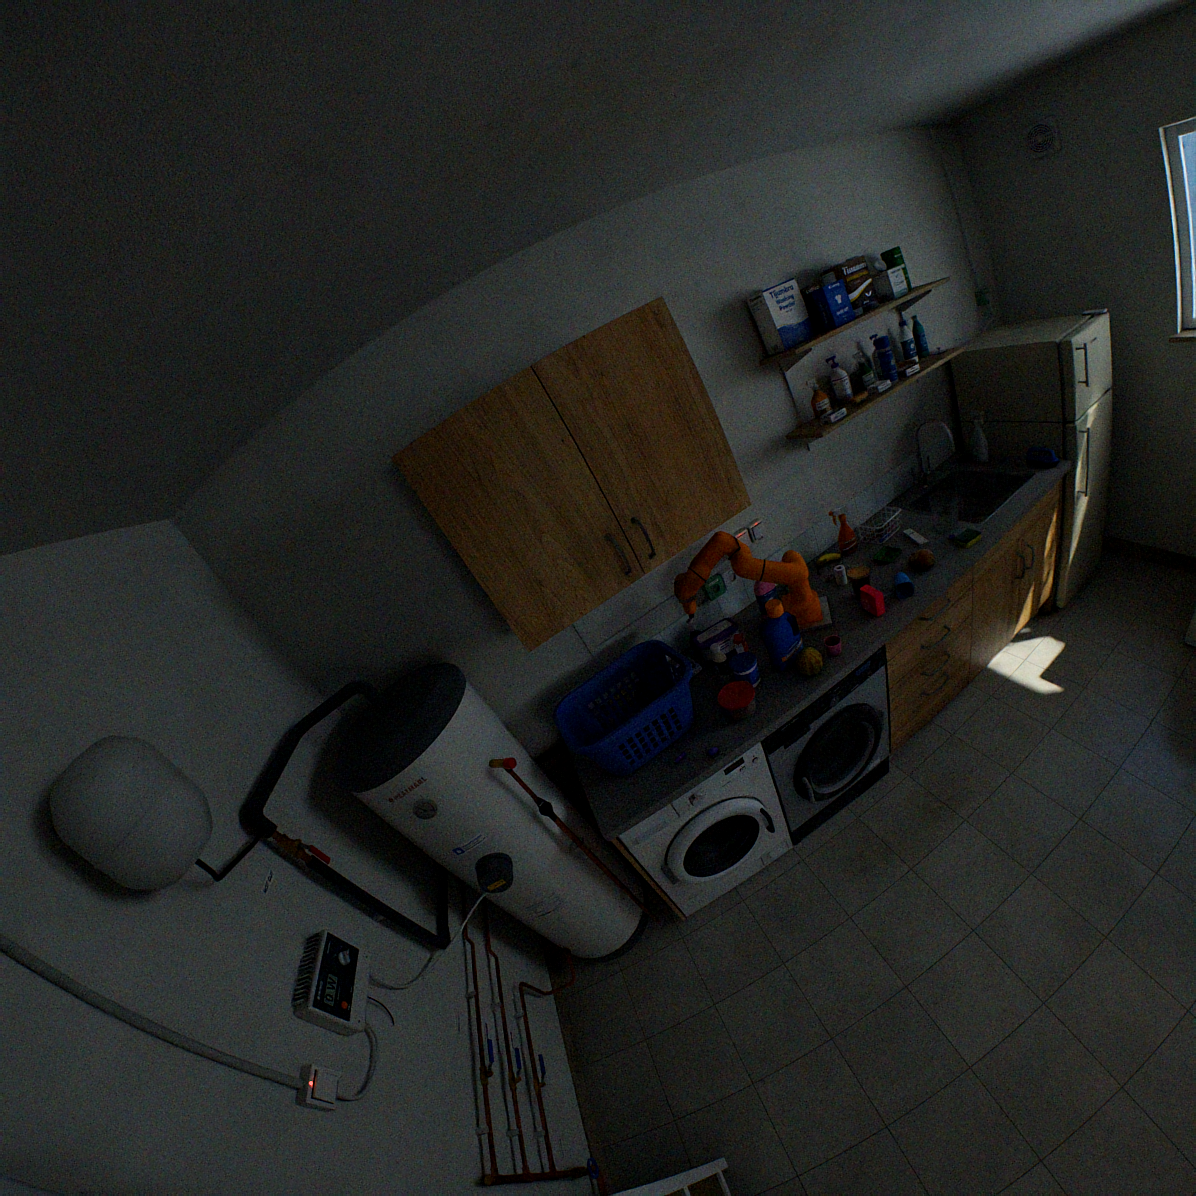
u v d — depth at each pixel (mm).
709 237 1126
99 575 789
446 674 1246
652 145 736
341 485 1262
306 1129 515
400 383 1173
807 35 399
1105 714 1102
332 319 840
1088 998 629
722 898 1697
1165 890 628
